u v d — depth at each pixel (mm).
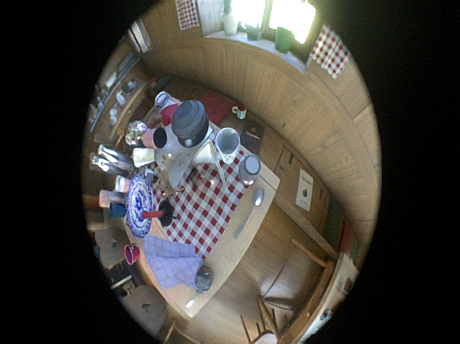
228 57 509
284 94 480
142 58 973
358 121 161
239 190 345
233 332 562
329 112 302
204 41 455
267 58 371
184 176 358
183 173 360
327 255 788
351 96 145
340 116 252
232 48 431
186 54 634
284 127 675
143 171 288
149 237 287
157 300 281
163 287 229
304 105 421
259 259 897
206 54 563
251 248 935
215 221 320
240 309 704
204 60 623
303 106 431
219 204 334
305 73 285
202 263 268
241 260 902
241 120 778
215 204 334
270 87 516
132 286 486
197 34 412
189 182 353
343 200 494
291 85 401
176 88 945
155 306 236
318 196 614
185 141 316
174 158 376
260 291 776
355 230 422
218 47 465
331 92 231
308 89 332
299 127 560
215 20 371
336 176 477
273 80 462
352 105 161
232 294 777
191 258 274
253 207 316
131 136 275
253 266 877
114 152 210
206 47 499
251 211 311
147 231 266
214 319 644
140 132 311
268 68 421
